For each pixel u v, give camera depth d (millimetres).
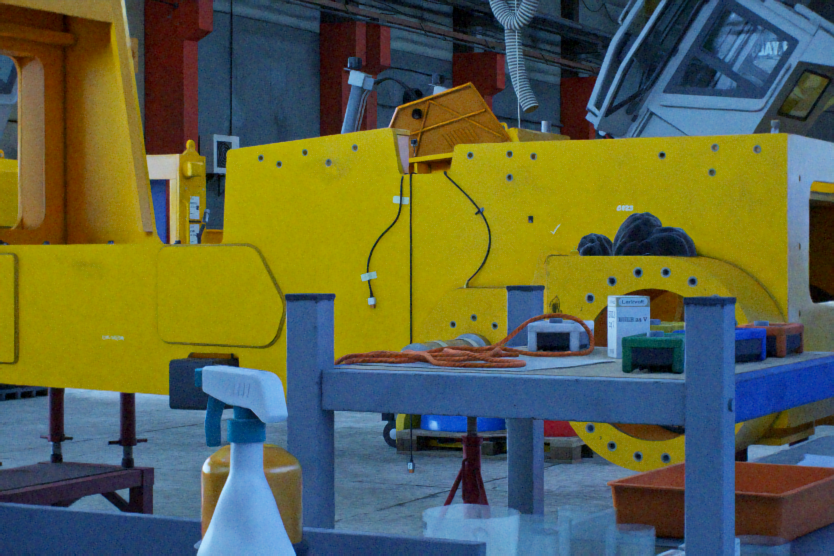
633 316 2122
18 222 8366
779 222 5611
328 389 1932
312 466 1933
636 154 5832
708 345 1721
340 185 6360
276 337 6485
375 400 1905
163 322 6712
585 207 5919
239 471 1481
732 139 5679
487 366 1919
